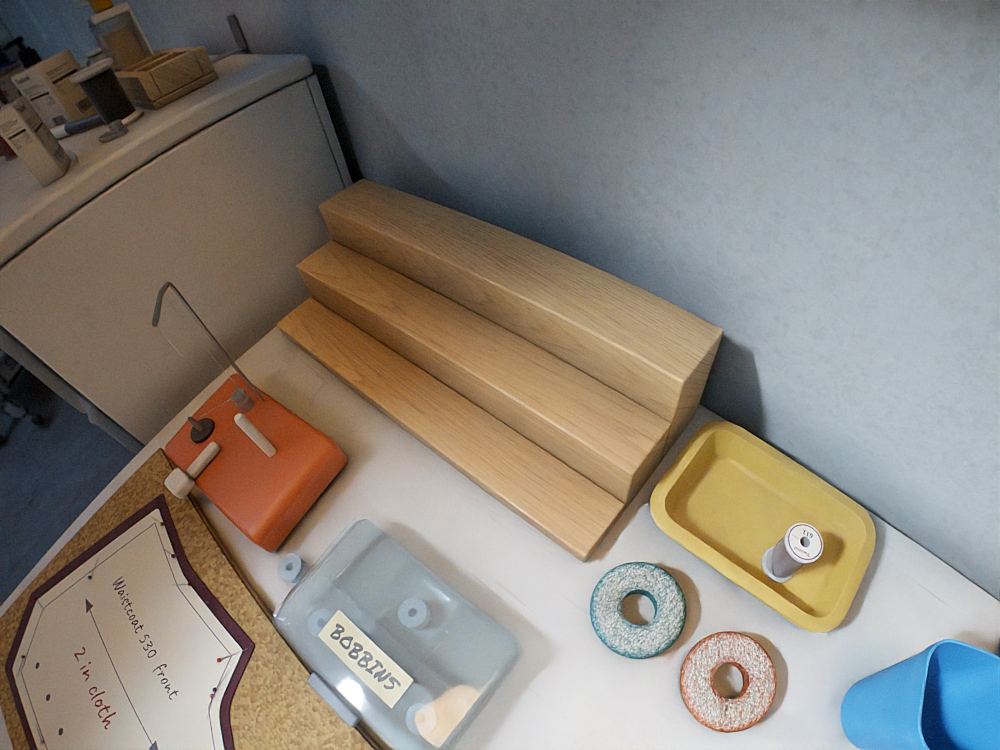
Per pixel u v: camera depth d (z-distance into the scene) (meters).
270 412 0.354
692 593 0.316
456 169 0.381
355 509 0.350
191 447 0.340
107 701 0.258
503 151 0.334
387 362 0.401
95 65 0.246
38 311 0.265
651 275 0.345
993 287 0.186
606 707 0.282
